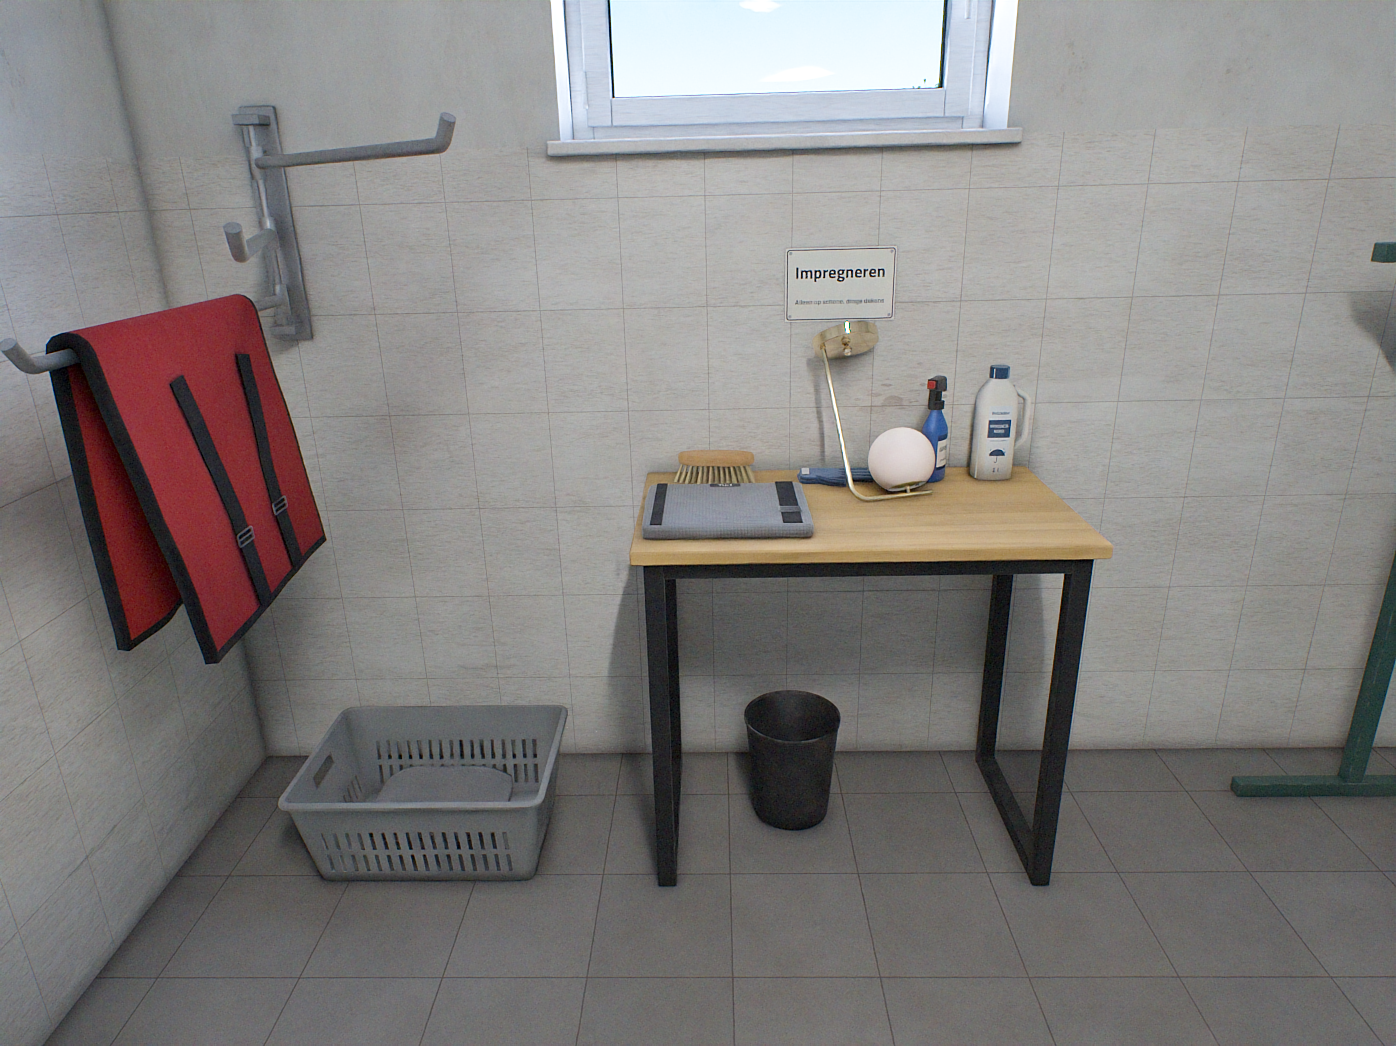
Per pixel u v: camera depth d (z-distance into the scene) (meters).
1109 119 2.033
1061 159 2.064
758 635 2.496
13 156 1.735
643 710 2.586
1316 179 2.066
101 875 1.948
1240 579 2.407
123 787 2.025
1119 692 2.531
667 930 2.006
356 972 1.919
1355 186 2.069
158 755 2.152
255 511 1.866
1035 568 1.833
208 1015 1.828
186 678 2.270
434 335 2.234
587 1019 1.797
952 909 2.042
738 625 2.487
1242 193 2.080
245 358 1.887
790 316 2.193
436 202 2.127
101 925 1.946
